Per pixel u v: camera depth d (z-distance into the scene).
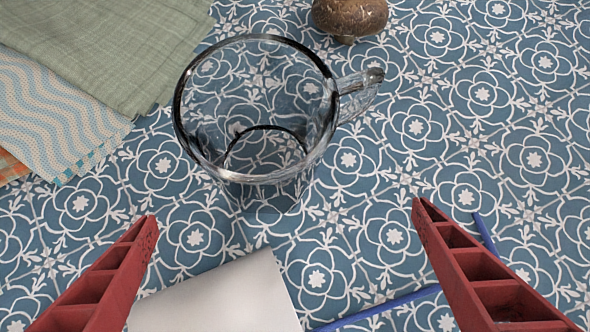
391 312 0.240
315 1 0.290
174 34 0.306
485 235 0.252
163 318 0.186
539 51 0.307
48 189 0.270
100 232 0.259
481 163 0.275
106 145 0.278
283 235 0.258
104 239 0.257
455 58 0.306
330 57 0.307
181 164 0.276
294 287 0.246
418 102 0.292
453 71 0.301
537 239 0.255
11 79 0.266
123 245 0.123
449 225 0.120
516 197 0.266
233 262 0.209
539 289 0.244
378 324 0.238
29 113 0.260
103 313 0.100
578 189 0.267
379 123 0.285
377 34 0.315
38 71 0.274
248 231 0.259
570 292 0.244
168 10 0.317
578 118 0.286
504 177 0.271
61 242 0.257
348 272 0.249
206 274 0.206
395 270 0.248
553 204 0.264
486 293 0.097
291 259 0.252
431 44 0.311
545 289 0.244
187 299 0.191
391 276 0.248
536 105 0.291
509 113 0.288
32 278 0.249
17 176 0.259
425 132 0.283
